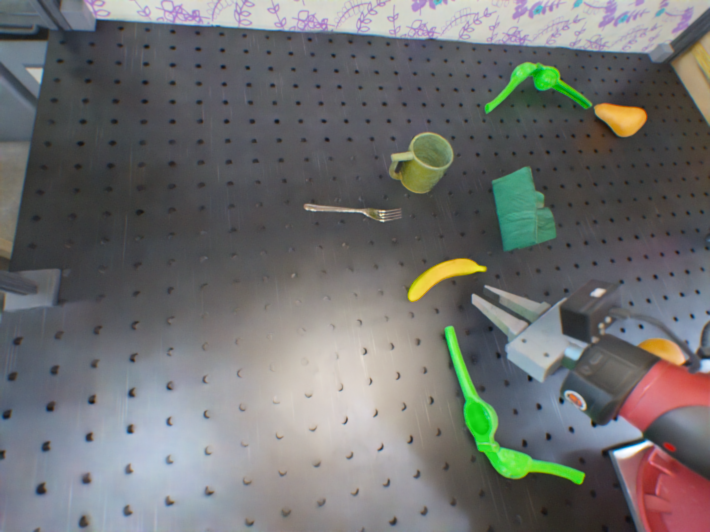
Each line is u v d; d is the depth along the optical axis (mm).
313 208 580
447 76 770
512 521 473
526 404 536
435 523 453
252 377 472
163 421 433
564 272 642
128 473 408
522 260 632
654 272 686
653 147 827
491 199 669
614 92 875
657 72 949
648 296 661
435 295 571
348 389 491
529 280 619
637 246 702
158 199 534
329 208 582
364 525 437
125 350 452
